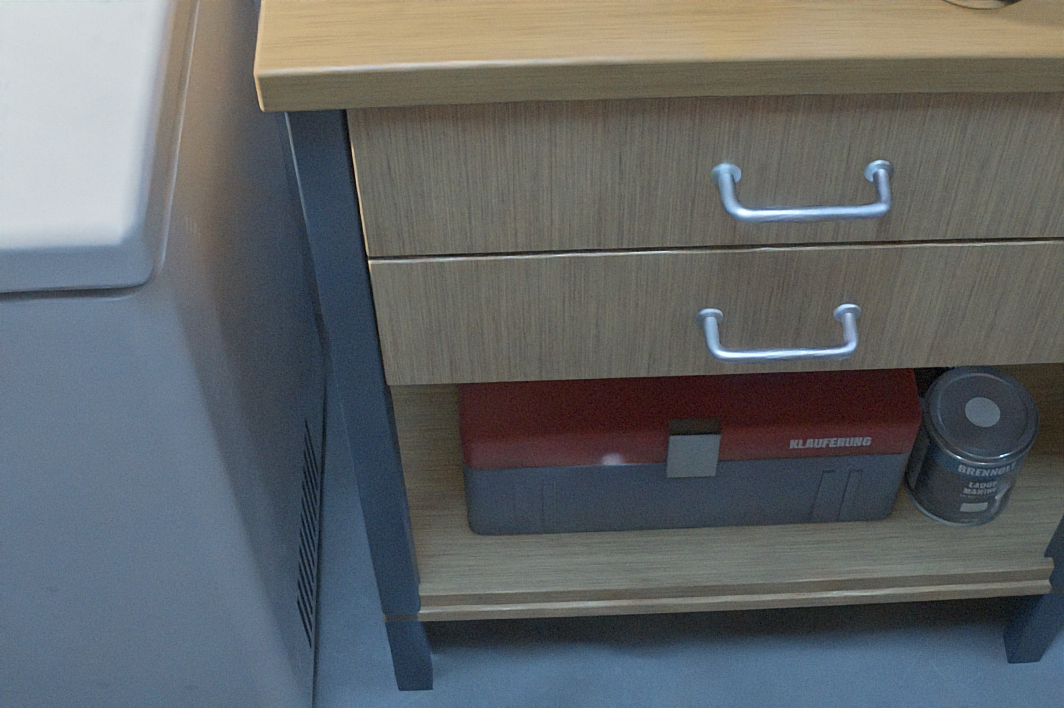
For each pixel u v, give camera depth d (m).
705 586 1.537
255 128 1.412
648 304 1.157
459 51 0.954
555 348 1.196
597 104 0.993
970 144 1.030
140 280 0.996
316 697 1.696
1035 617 1.612
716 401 1.472
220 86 1.245
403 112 0.993
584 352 1.201
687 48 0.953
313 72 0.949
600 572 1.572
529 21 0.967
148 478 1.186
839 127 1.015
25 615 1.360
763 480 1.524
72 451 1.153
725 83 0.966
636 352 1.203
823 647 1.720
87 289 1.019
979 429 1.514
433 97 0.969
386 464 1.335
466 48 0.955
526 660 1.717
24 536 1.251
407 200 1.059
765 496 1.548
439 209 1.067
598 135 1.015
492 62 0.950
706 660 1.714
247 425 1.327
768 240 1.103
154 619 1.369
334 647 1.728
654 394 1.477
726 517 1.578
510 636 1.733
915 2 0.975
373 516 1.403
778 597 1.554
